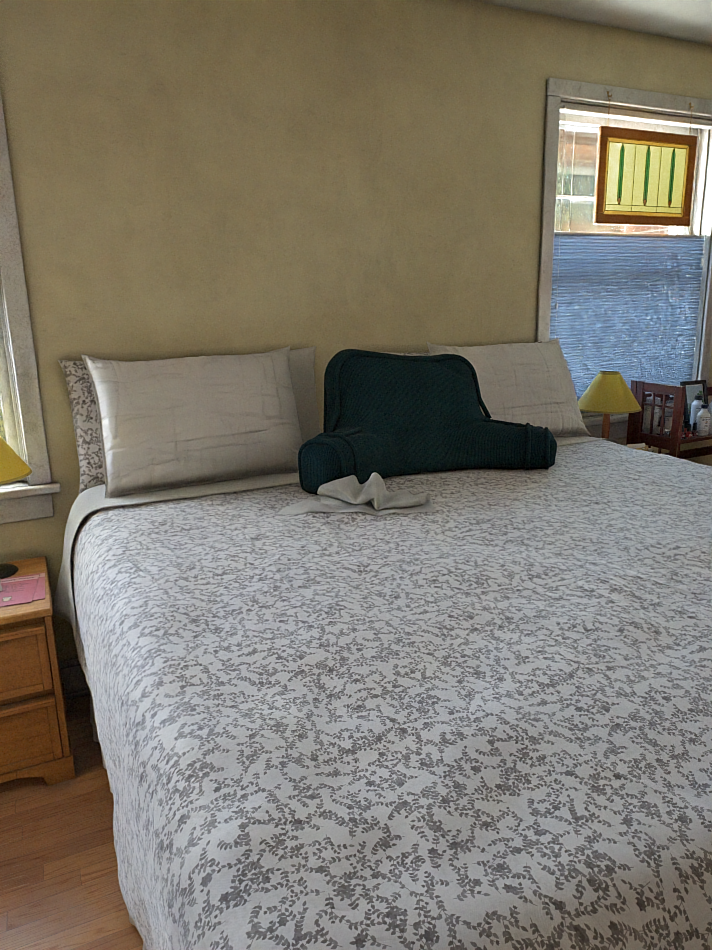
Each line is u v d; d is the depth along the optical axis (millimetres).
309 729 938
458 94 2644
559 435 2759
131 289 2291
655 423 3196
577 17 2769
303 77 2385
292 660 1109
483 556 1526
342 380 2201
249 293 2461
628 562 1491
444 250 2759
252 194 2394
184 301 2371
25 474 2091
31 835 1835
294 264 2509
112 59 2129
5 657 1901
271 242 2457
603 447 2582
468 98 2666
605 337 3240
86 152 2151
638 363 3364
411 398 2252
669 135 3075
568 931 640
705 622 1211
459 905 656
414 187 2647
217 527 1780
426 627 1217
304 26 2351
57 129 2105
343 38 2415
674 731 915
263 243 2445
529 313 3001
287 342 2560
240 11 2255
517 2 2613
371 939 627
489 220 2819
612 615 1233
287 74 2360
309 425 2513
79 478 2346
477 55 2644
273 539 1686
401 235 2666
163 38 2176
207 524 1804
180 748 908
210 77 2258
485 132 2727
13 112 2048
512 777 836
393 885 686
